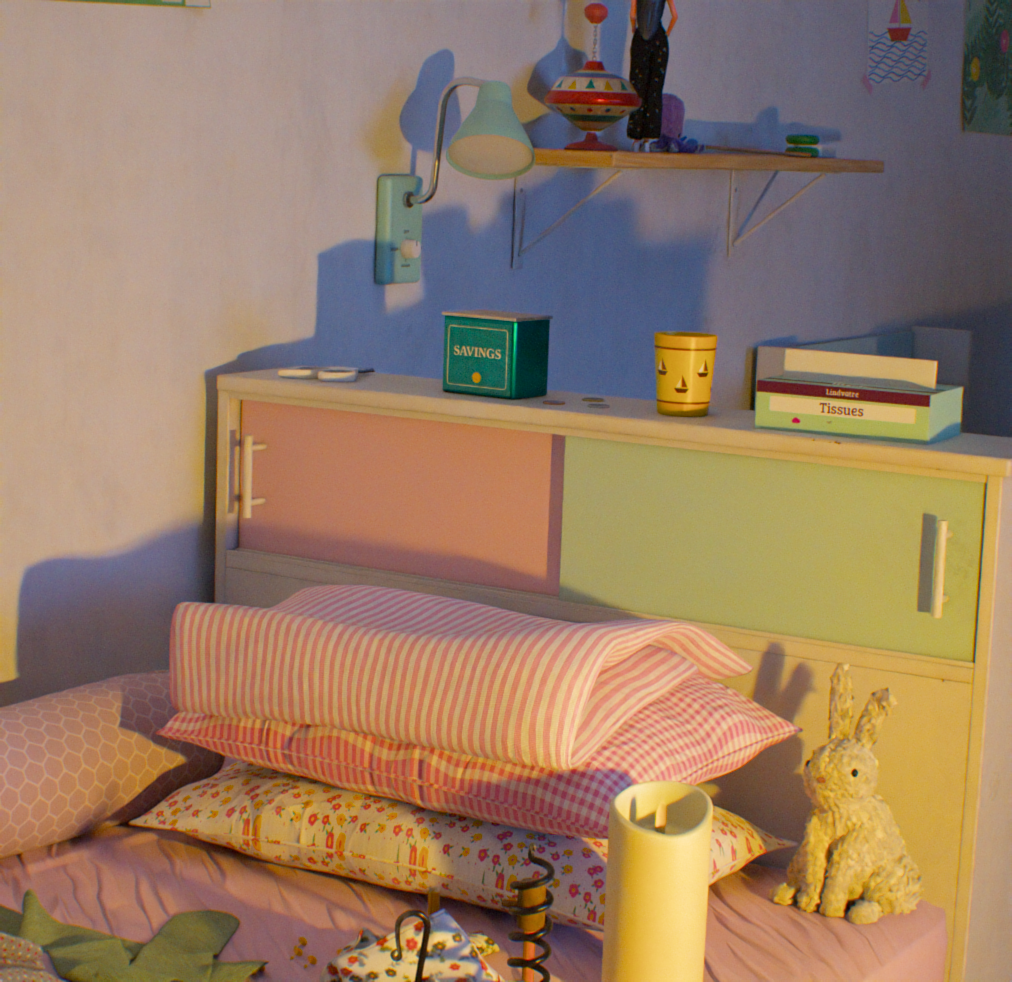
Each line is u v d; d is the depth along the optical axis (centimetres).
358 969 200.4
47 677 263.9
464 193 325.7
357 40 300.7
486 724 215.2
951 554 234.3
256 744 233.6
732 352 401.1
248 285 287.4
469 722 216.2
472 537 265.8
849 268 439.1
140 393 272.5
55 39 253.6
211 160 278.7
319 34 293.8
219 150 279.7
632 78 338.2
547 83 341.1
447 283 324.6
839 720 230.5
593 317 359.6
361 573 271.7
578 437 255.3
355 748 226.8
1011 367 520.4
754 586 246.2
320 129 296.2
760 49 398.4
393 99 308.9
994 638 233.4
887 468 236.5
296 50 290.2
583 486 255.6
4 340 252.3
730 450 245.5
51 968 206.9
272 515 280.2
